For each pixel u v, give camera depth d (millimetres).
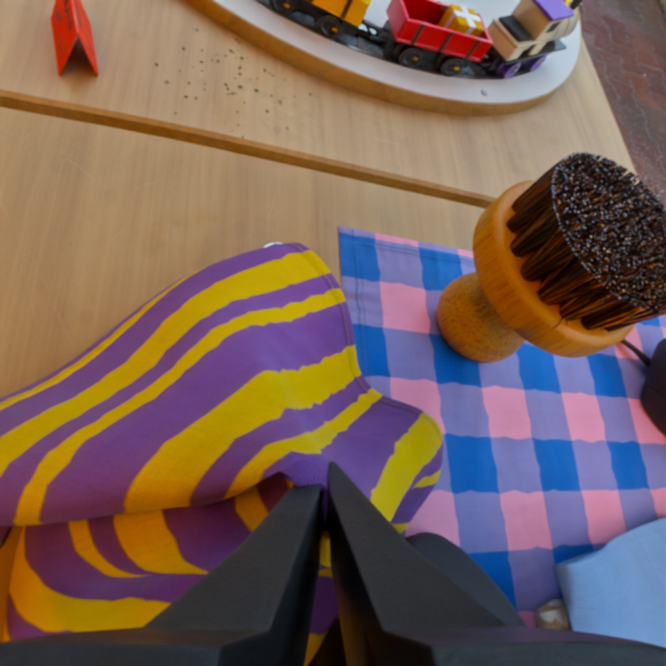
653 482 272
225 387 142
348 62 457
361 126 454
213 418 129
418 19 476
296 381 180
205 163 255
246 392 140
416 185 455
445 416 243
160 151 249
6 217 210
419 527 217
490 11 590
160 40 415
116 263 219
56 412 145
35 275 205
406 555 83
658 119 2347
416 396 242
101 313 208
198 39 430
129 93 383
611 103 2247
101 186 230
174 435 125
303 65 454
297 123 429
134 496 117
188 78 408
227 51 436
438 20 481
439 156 474
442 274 278
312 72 458
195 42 427
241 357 156
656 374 279
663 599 223
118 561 136
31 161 223
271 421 128
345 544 90
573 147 562
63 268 210
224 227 244
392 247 274
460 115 511
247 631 64
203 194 247
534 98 543
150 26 418
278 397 142
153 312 193
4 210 210
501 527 230
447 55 483
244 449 117
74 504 119
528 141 535
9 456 129
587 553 228
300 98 442
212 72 420
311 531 98
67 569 142
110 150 239
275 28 442
